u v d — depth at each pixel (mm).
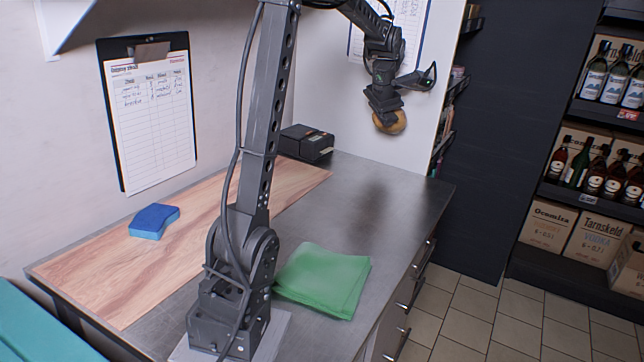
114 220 861
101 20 701
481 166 1898
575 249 2135
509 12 1596
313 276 741
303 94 1321
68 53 668
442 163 1989
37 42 620
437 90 1102
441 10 1017
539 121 1698
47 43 631
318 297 688
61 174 723
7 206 654
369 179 1147
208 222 878
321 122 1329
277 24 465
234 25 1006
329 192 1056
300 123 1372
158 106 867
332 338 628
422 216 989
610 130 2013
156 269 728
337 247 843
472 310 1941
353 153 1315
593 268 2103
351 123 1275
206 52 950
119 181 837
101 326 609
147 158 884
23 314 585
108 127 780
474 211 2003
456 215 2060
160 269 729
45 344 547
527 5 1556
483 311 1941
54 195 723
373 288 740
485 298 2026
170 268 734
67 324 750
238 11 1003
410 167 1234
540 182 1998
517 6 1574
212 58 974
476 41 1699
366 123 1249
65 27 594
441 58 1064
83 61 696
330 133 1329
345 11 654
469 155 1906
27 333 557
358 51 1164
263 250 521
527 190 1835
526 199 1853
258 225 541
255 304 544
